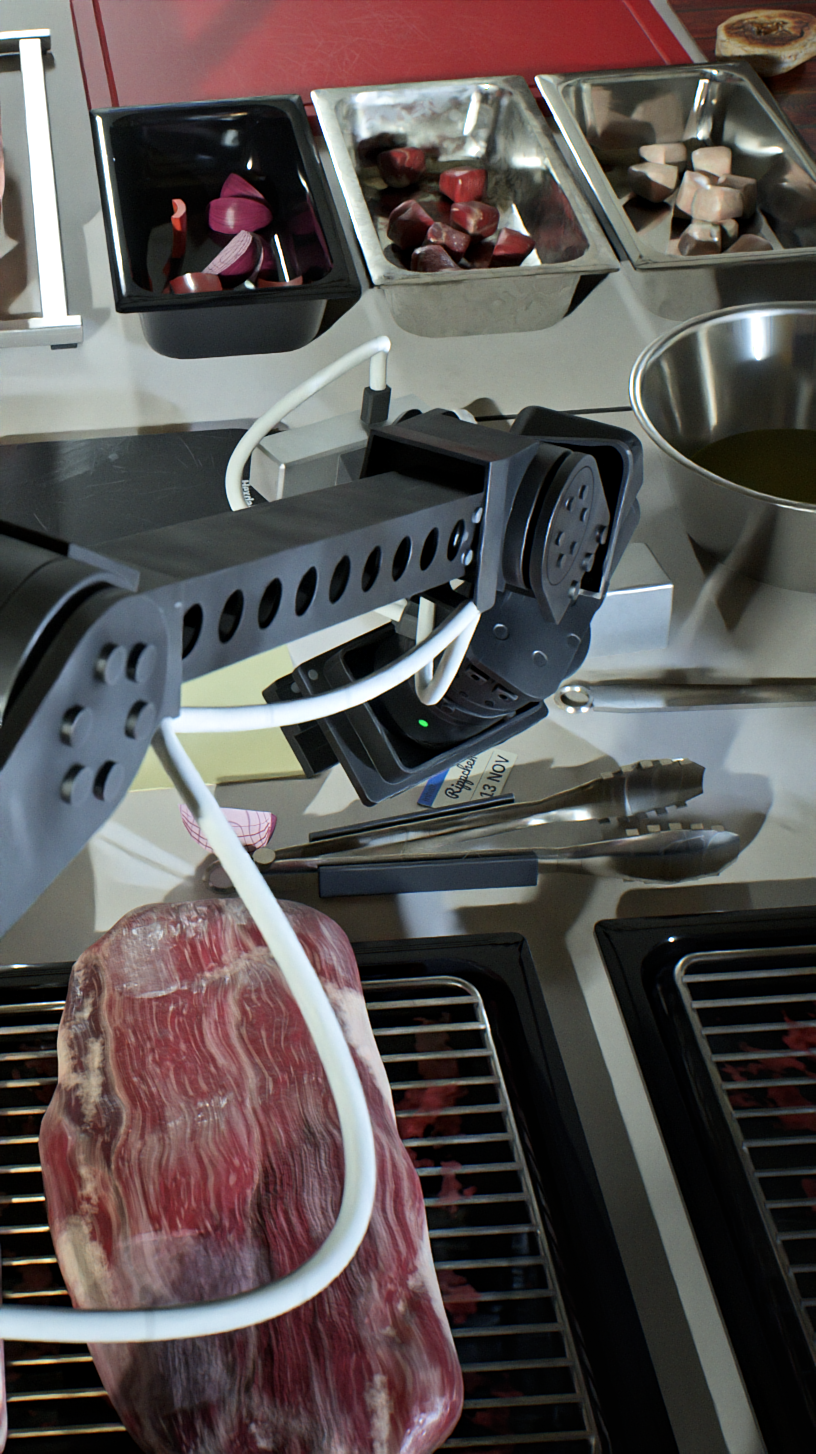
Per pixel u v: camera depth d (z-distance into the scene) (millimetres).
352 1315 924
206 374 1630
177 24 2093
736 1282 968
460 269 1672
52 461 1520
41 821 511
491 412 1565
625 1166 1045
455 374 1608
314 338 1660
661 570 1327
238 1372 906
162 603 593
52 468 1513
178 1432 892
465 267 1729
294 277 1726
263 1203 967
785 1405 920
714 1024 1106
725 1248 983
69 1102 1026
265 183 1853
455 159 1869
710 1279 971
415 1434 890
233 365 1637
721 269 1604
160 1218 963
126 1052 1045
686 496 1381
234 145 1856
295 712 666
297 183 1763
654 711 1297
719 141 1849
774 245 1722
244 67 2006
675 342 1459
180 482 1490
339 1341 914
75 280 1754
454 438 846
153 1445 897
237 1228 957
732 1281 969
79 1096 1030
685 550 1422
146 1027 1056
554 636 923
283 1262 944
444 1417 898
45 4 2202
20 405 1613
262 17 2093
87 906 1204
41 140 1919
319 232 1669
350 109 1848
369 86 1856
